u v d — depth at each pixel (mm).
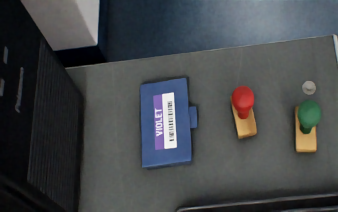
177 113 632
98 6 1680
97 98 683
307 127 560
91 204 626
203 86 658
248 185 596
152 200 613
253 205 558
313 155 595
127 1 1798
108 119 667
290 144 605
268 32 1638
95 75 697
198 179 611
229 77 655
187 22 1714
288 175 591
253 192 592
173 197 609
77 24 1528
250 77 649
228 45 1649
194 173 615
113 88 684
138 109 664
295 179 588
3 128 435
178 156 610
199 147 627
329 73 629
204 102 649
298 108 559
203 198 601
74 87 639
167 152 614
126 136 652
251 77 649
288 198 547
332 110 610
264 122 622
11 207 511
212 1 1727
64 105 594
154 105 642
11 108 453
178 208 567
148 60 689
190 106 651
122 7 1792
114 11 1793
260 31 1645
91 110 677
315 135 587
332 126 603
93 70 701
